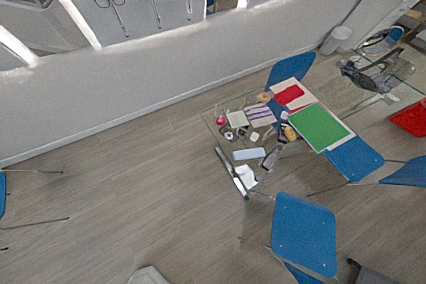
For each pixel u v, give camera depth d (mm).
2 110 1044
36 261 1163
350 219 1319
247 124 849
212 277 1132
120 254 1182
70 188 1383
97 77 1135
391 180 843
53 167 1462
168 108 1786
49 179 1414
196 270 1148
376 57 2237
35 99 1073
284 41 1836
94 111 1388
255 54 1782
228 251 1201
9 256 1177
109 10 792
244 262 1174
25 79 951
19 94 1005
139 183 1411
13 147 1329
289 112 879
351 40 2080
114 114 1536
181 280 1122
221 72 1767
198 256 1184
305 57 1029
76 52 946
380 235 1276
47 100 1114
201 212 1315
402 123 1695
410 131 1684
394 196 1410
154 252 1190
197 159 1521
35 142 1386
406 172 870
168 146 1576
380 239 1264
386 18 1798
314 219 913
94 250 1191
